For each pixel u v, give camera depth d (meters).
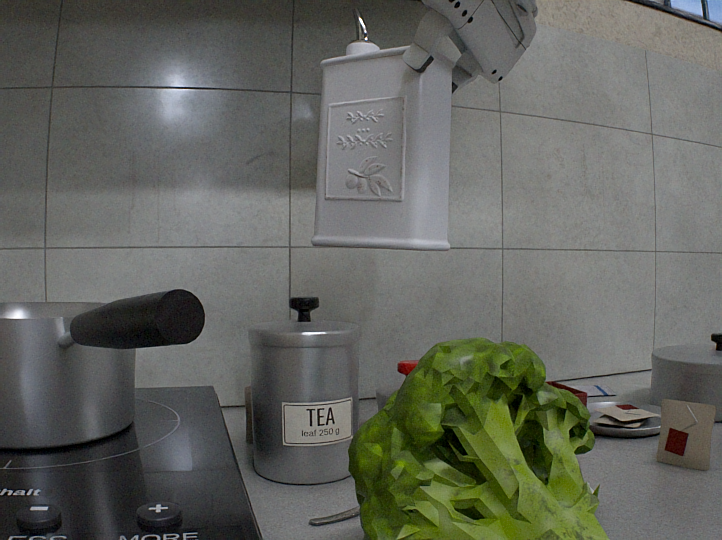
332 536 0.372
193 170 0.703
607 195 0.892
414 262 0.794
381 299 0.781
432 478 0.255
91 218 0.667
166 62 0.687
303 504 0.426
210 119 0.707
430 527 0.257
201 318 0.242
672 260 0.940
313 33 0.743
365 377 0.777
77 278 0.664
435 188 0.501
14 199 0.636
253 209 0.727
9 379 0.330
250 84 0.721
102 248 0.672
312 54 0.744
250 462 0.519
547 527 0.240
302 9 0.737
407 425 0.260
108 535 0.235
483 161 0.822
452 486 0.274
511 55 0.548
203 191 0.708
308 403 0.462
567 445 0.280
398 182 0.491
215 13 0.703
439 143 0.503
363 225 0.513
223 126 0.712
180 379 0.705
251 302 0.730
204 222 0.709
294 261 0.745
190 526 0.253
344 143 0.519
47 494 0.273
